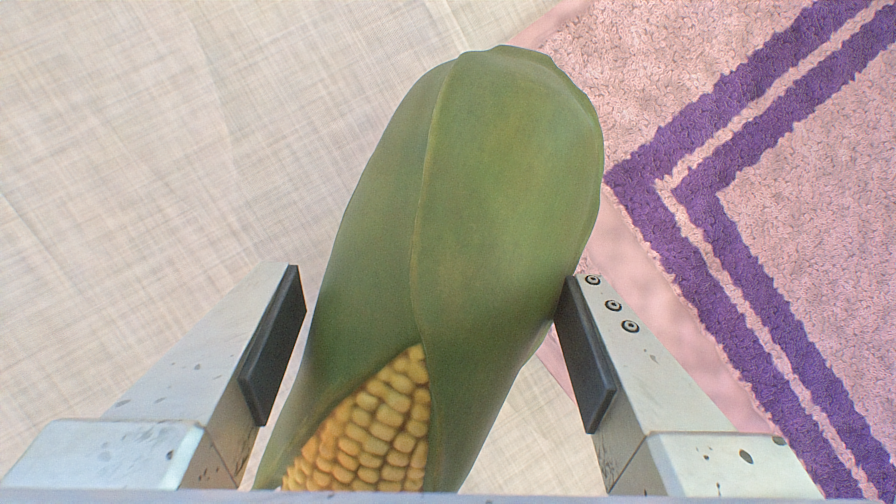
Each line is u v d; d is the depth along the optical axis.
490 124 0.082
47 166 0.125
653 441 0.063
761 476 0.058
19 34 0.123
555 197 0.087
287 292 0.091
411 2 0.141
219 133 0.133
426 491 0.093
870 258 0.170
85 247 0.127
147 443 0.057
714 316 0.160
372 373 0.084
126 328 0.130
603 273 0.152
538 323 0.095
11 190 0.123
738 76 0.158
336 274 0.093
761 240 0.162
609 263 0.152
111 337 0.129
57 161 0.125
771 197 0.162
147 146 0.130
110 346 0.129
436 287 0.079
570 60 0.147
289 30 0.135
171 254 0.132
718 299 0.160
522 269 0.084
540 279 0.089
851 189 0.168
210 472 0.063
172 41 0.130
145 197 0.130
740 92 0.158
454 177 0.081
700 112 0.156
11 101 0.123
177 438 0.058
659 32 0.152
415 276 0.079
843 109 0.166
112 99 0.127
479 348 0.084
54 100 0.125
